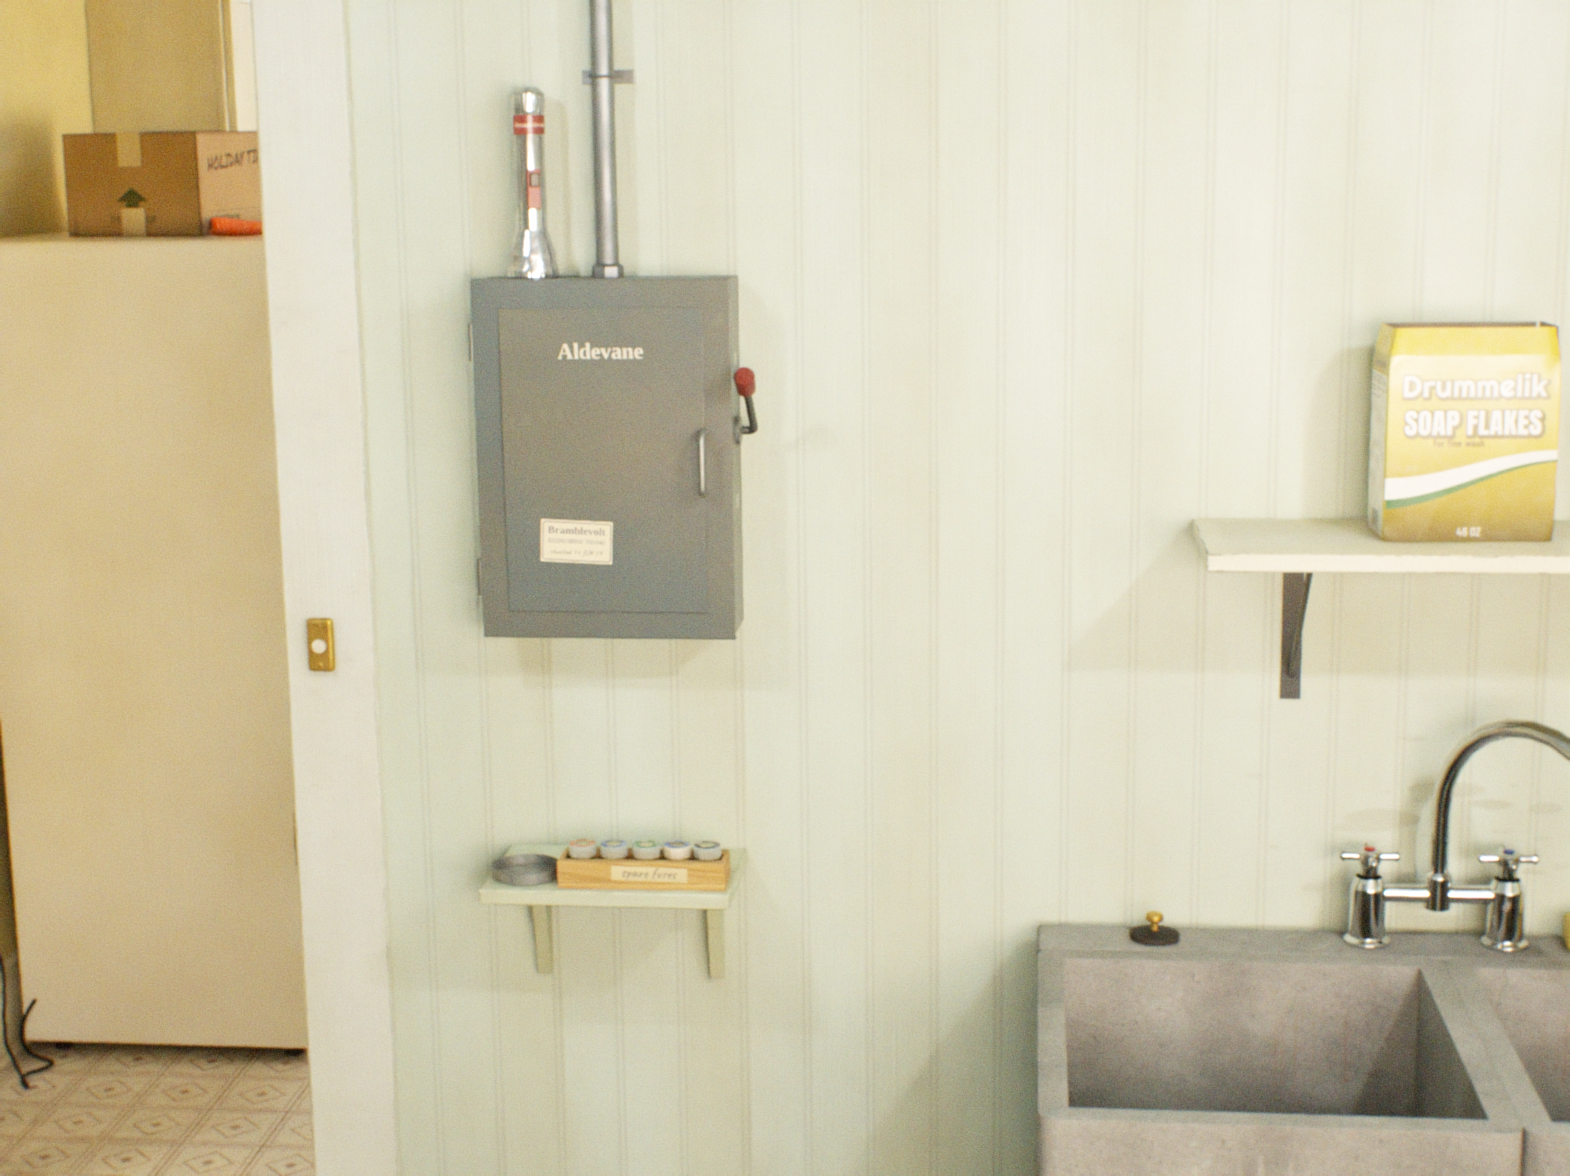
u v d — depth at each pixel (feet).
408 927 9.951
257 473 14.754
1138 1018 9.181
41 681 15.170
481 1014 9.993
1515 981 8.998
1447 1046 8.415
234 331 14.594
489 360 9.112
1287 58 8.907
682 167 9.220
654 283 8.989
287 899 15.285
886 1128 9.903
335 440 9.511
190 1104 14.863
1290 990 9.096
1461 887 9.192
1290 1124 7.632
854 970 9.783
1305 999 9.097
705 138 9.189
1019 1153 9.863
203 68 16.911
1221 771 9.461
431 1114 10.105
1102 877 9.597
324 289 9.397
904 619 9.475
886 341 9.268
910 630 9.481
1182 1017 9.162
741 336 9.323
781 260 9.250
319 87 9.243
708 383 9.041
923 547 9.411
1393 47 8.860
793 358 9.319
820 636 9.525
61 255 14.617
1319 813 9.453
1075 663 9.438
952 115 9.075
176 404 14.722
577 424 9.117
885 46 9.051
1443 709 9.321
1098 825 9.556
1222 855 9.527
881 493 9.386
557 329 9.053
